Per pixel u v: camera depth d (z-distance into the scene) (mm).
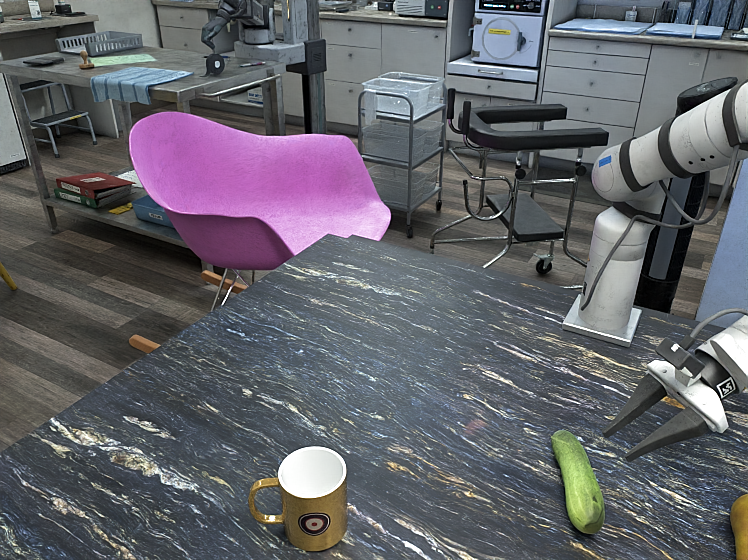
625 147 971
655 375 862
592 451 897
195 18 5316
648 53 3676
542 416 961
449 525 785
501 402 989
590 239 3357
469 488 837
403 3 4366
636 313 1189
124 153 4628
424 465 873
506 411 970
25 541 765
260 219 1768
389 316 1207
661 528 782
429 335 1151
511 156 4443
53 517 796
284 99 5155
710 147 815
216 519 793
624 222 1056
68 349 2481
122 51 3237
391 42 4462
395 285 1312
